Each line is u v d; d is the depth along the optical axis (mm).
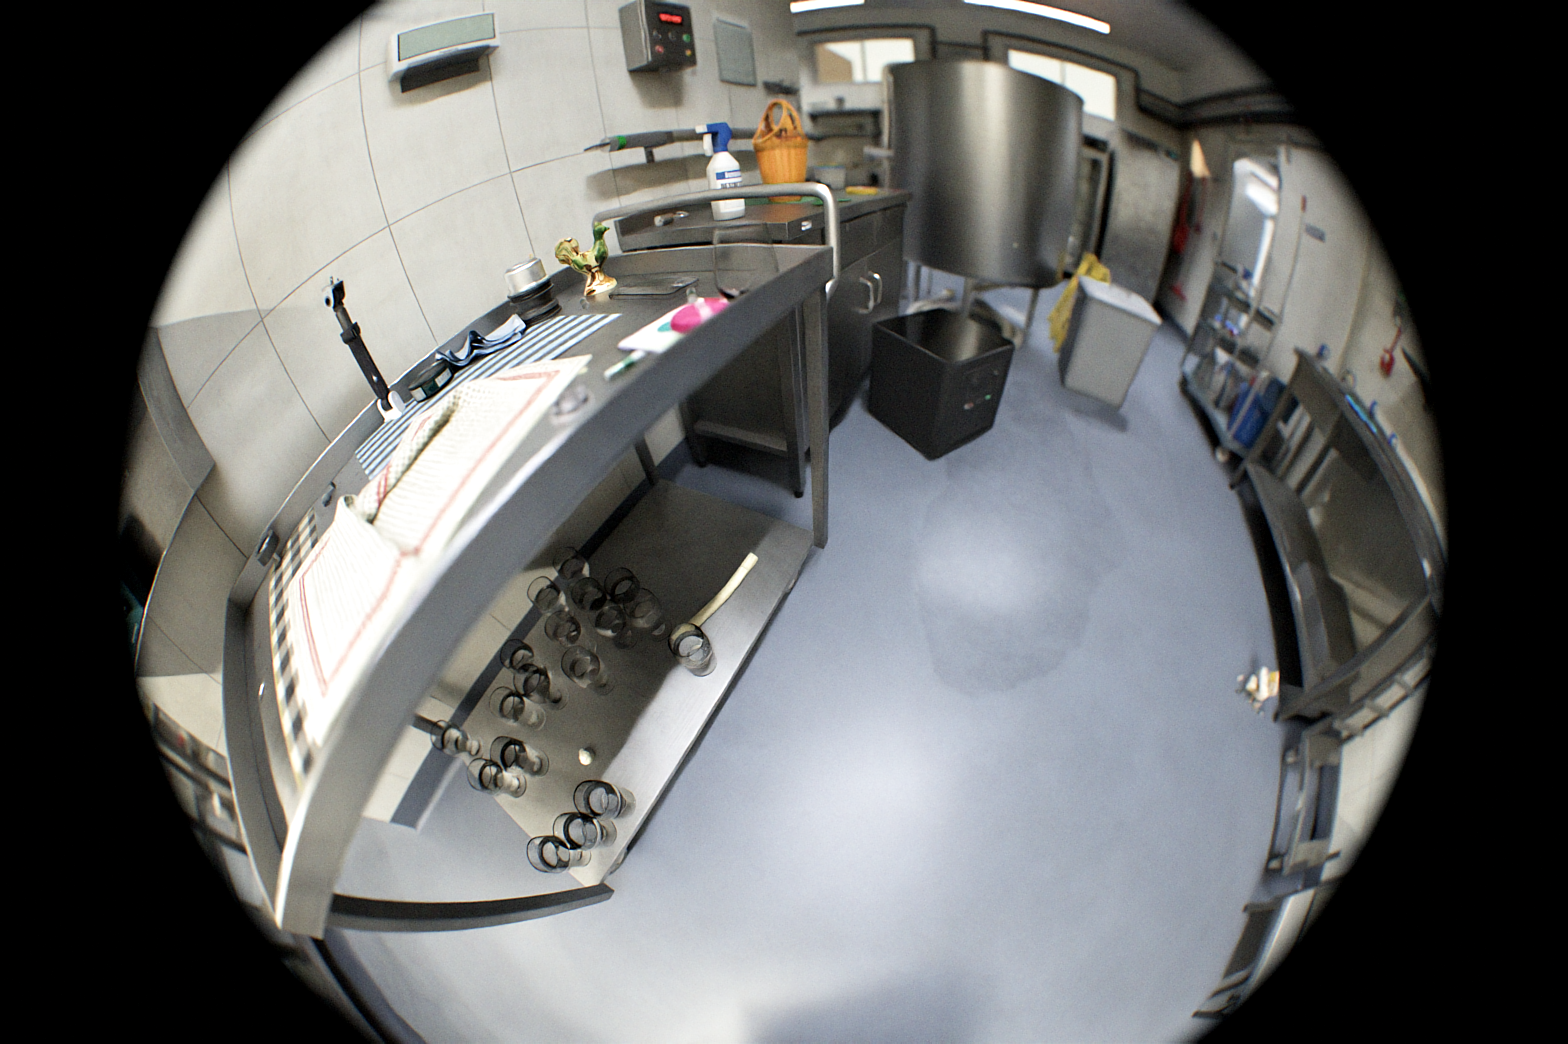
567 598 978
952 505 1274
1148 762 651
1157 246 2199
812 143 3743
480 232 517
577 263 597
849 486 1363
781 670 976
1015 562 1110
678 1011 406
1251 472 1013
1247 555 959
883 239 1241
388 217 325
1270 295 912
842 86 2925
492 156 432
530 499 242
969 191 1237
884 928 547
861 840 693
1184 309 2280
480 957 401
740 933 562
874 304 1304
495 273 598
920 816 711
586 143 592
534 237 633
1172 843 474
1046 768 725
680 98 705
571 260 594
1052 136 888
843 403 1684
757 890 632
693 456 1451
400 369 499
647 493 1205
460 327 584
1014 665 911
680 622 917
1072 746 743
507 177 493
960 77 819
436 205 399
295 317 249
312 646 199
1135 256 2445
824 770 807
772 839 710
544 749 718
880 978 459
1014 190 1143
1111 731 739
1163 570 1007
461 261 516
